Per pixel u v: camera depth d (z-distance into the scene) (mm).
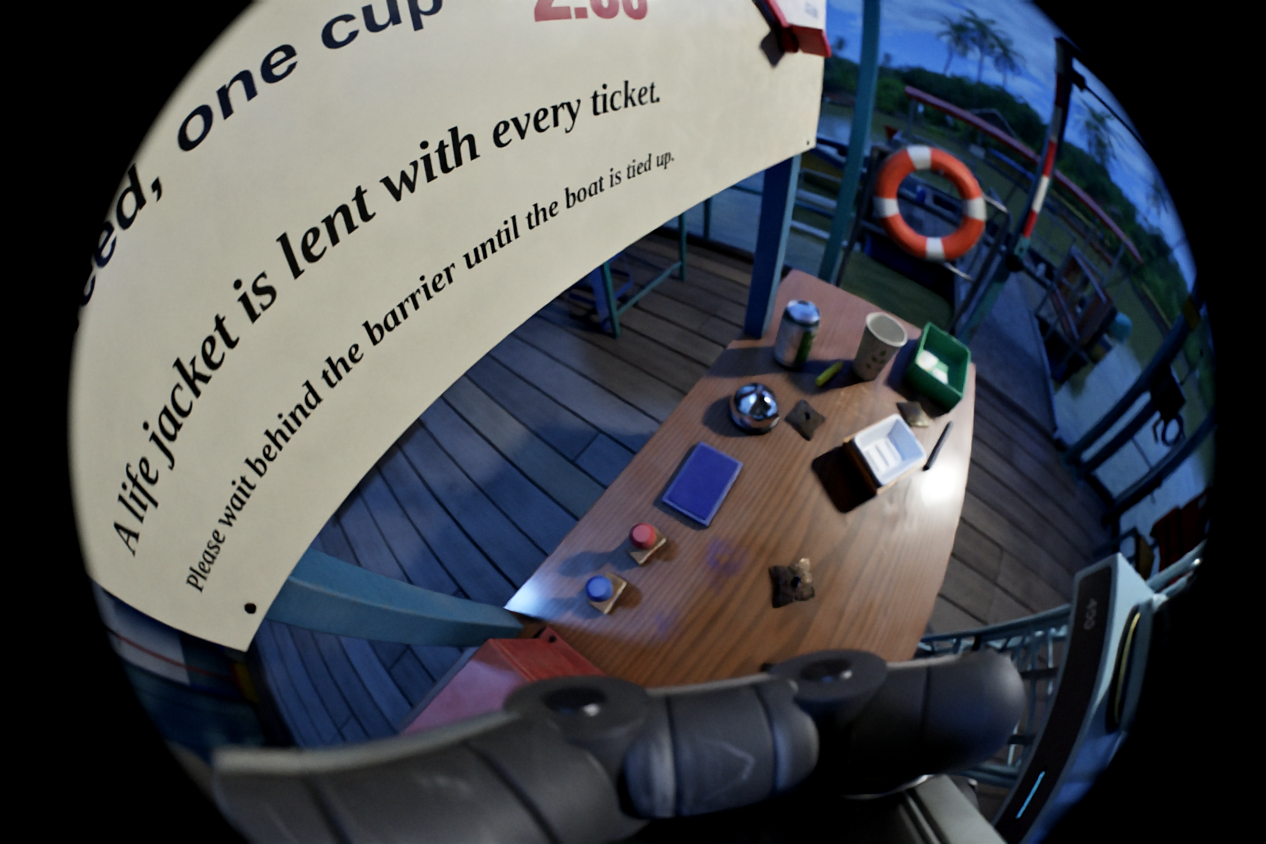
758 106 210
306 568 127
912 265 2811
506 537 1323
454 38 55
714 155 208
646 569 437
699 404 569
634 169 163
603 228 173
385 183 77
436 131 78
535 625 403
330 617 137
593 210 160
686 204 218
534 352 1872
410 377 127
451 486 1464
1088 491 975
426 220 98
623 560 446
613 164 150
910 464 422
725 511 470
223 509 63
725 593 411
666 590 420
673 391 1645
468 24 54
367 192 73
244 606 73
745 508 470
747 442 525
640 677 361
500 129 96
